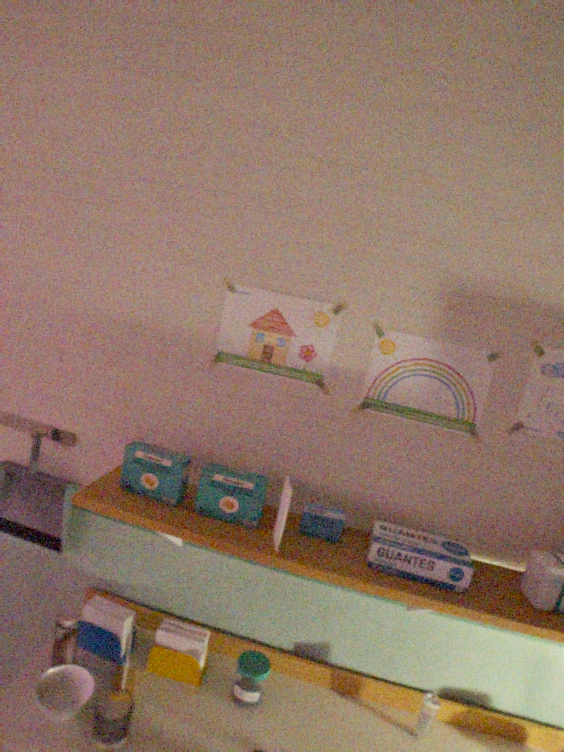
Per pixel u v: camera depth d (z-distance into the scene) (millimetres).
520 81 1028
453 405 1142
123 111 1203
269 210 1167
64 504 1295
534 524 1141
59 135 1243
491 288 1096
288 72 1118
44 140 1253
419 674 1243
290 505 1249
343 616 1261
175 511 1096
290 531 1118
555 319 1077
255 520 1089
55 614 1438
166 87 1175
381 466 1194
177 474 1105
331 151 1123
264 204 1168
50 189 1266
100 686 1109
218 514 1099
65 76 1220
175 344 1253
